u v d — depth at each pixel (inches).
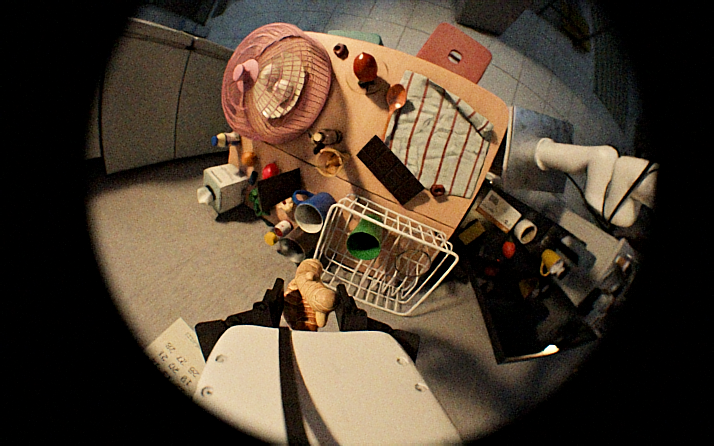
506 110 12.86
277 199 14.66
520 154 18.71
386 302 15.86
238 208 20.78
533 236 19.09
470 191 15.14
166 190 14.34
